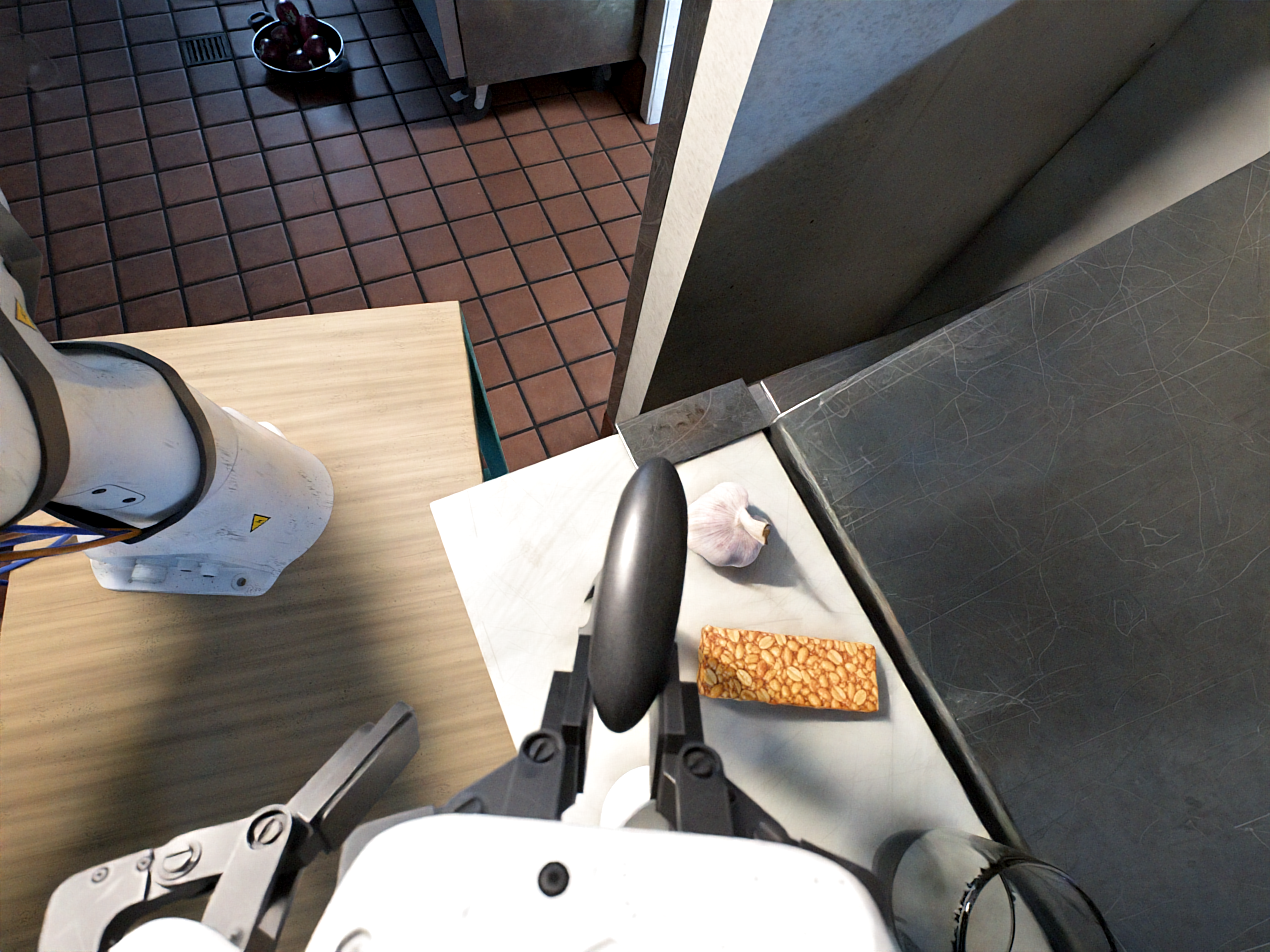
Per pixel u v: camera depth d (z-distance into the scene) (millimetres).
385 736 158
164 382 328
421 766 461
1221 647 286
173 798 430
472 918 82
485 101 1679
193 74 1643
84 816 419
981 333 346
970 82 542
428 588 513
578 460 368
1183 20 598
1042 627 313
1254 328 299
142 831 420
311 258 1462
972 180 736
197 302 1373
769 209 597
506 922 82
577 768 140
